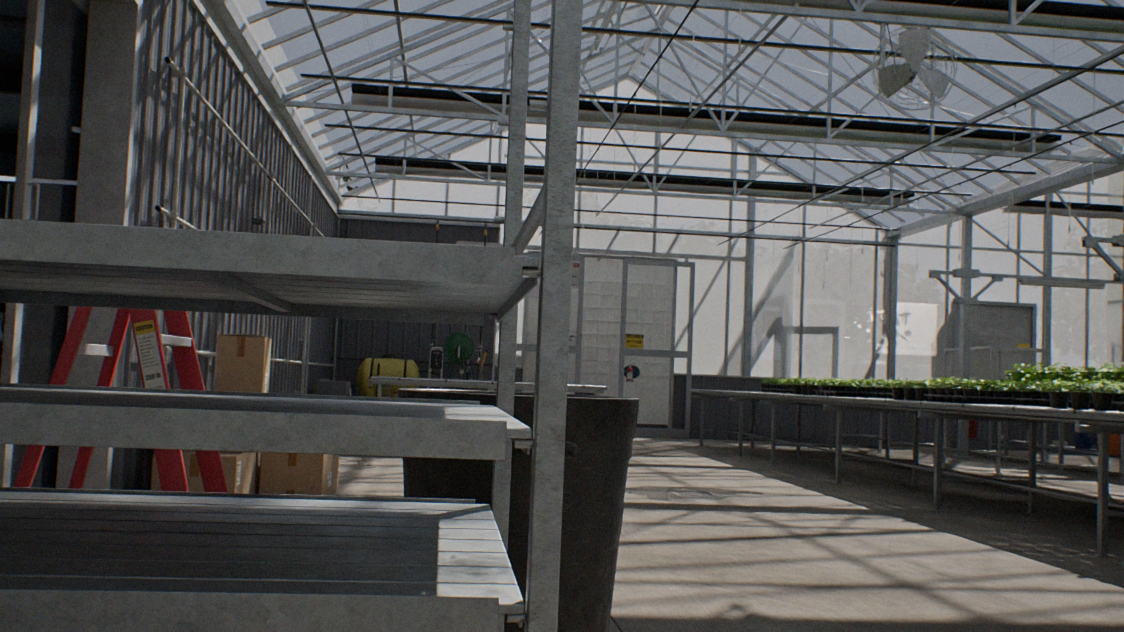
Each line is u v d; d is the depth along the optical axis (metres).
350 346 15.107
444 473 2.360
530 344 15.332
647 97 15.868
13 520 1.612
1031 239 16.486
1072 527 6.564
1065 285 14.023
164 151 6.002
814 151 13.731
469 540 1.597
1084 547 5.682
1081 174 11.277
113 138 5.260
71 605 1.102
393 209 15.289
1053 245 16.525
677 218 15.822
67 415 1.112
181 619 1.115
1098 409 5.536
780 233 16.002
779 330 15.917
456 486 2.344
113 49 5.283
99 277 1.596
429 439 1.156
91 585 1.168
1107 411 5.352
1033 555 5.308
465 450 1.160
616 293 18.238
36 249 1.118
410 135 13.101
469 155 15.496
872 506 7.288
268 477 6.239
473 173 13.180
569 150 1.192
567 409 2.326
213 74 7.121
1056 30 6.959
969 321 13.822
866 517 6.627
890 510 7.085
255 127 8.707
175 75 6.023
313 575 1.275
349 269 1.156
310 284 1.563
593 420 2.366
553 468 1.171
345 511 1.870
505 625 2.321
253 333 9.060
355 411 1.461
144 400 1.554
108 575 1.226
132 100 5.287
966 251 13.870
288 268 1.148
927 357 16.175
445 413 1.528
